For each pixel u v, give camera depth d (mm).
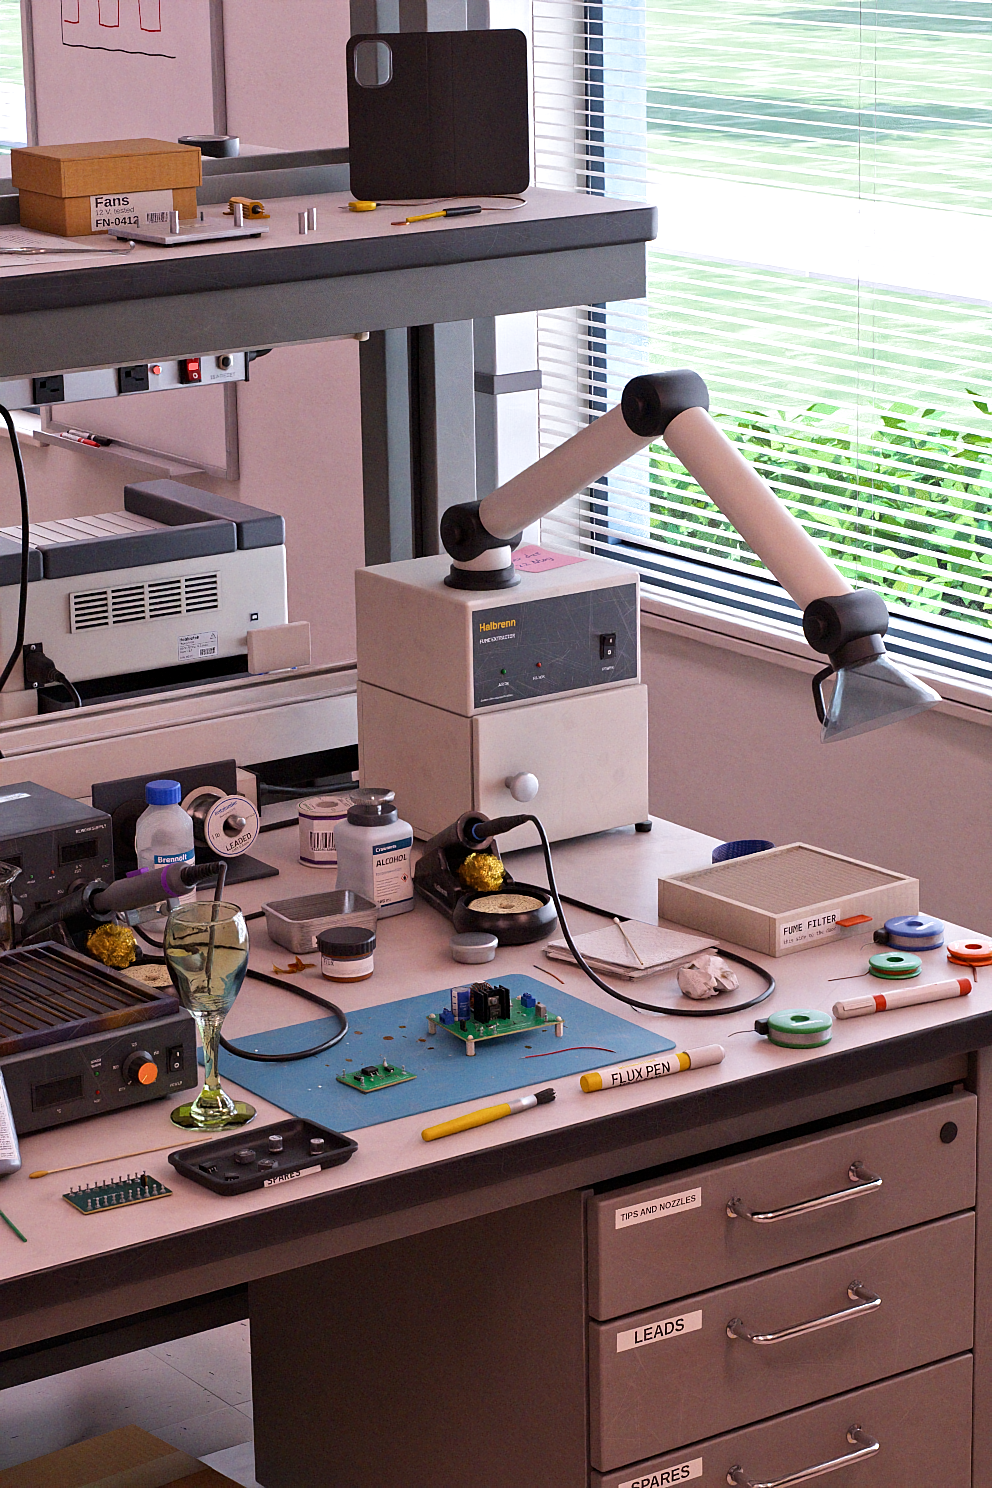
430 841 3413
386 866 3349
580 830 3553
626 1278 2978
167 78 6304
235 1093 2935
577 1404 3015
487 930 3266
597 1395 2993
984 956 3198
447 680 3484
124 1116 2890
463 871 3355
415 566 3589
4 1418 4263
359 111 3530
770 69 5005
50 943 3045
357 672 3612
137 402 6569
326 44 5910
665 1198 2984
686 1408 3044
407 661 3535
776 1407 3103
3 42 6768
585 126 5542
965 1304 3207
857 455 4981
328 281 3295
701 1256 3020
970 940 3234
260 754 3712
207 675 4167
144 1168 2785
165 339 3212
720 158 5143
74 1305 2703
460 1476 3183
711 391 5249
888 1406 3178
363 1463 3316
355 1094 2922
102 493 6753
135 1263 2648
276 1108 2901
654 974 3195
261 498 6300
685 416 3249
